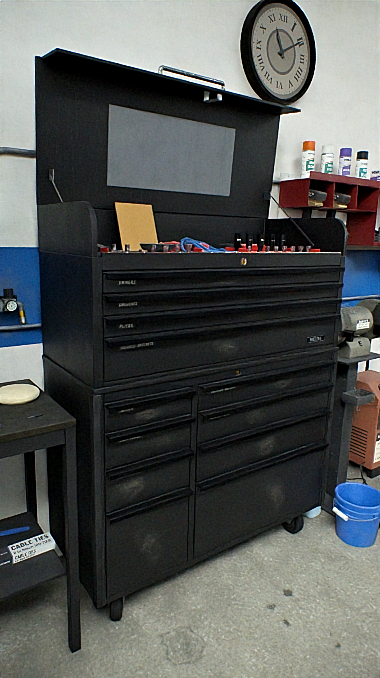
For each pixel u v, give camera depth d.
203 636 1.795
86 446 1.631
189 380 1.752
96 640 1.765
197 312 1.673
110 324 1.484
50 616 1.870
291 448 2.168
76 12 1.825
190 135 2.112
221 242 2.357
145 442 1.685
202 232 2.279
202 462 1.862
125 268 1.516
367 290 3.238
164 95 1.995
